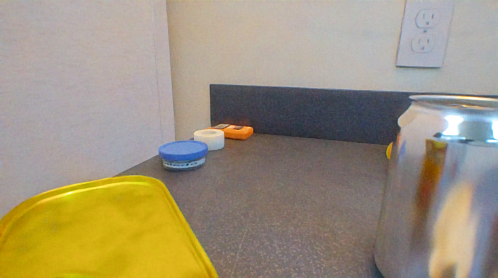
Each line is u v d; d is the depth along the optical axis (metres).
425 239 0.141
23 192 0.318
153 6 0.506
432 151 0.132
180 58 0.588
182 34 0.572
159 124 0.558
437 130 0.130
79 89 0.376
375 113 0.480
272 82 0.540
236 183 0.318
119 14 0.430
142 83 0.497
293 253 0.200
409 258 0.150
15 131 0.304
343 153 0.436
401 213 0.151
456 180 0.127
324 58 0.498
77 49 0.367
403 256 0.153
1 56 0.285
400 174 0.150
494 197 0.123
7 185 0.302
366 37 0.469
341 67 0.494
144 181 0.130
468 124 0.123
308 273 0.181
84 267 0.076
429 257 0.142
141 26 0.480
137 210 0.106
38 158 0.331
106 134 0.428
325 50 0.494
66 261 0.078
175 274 0.074
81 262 0.078
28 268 0.075
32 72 0.315
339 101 0.493
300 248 0.206
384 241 0.167
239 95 0.550
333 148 0.462
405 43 0.449
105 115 0.423
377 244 0.177
